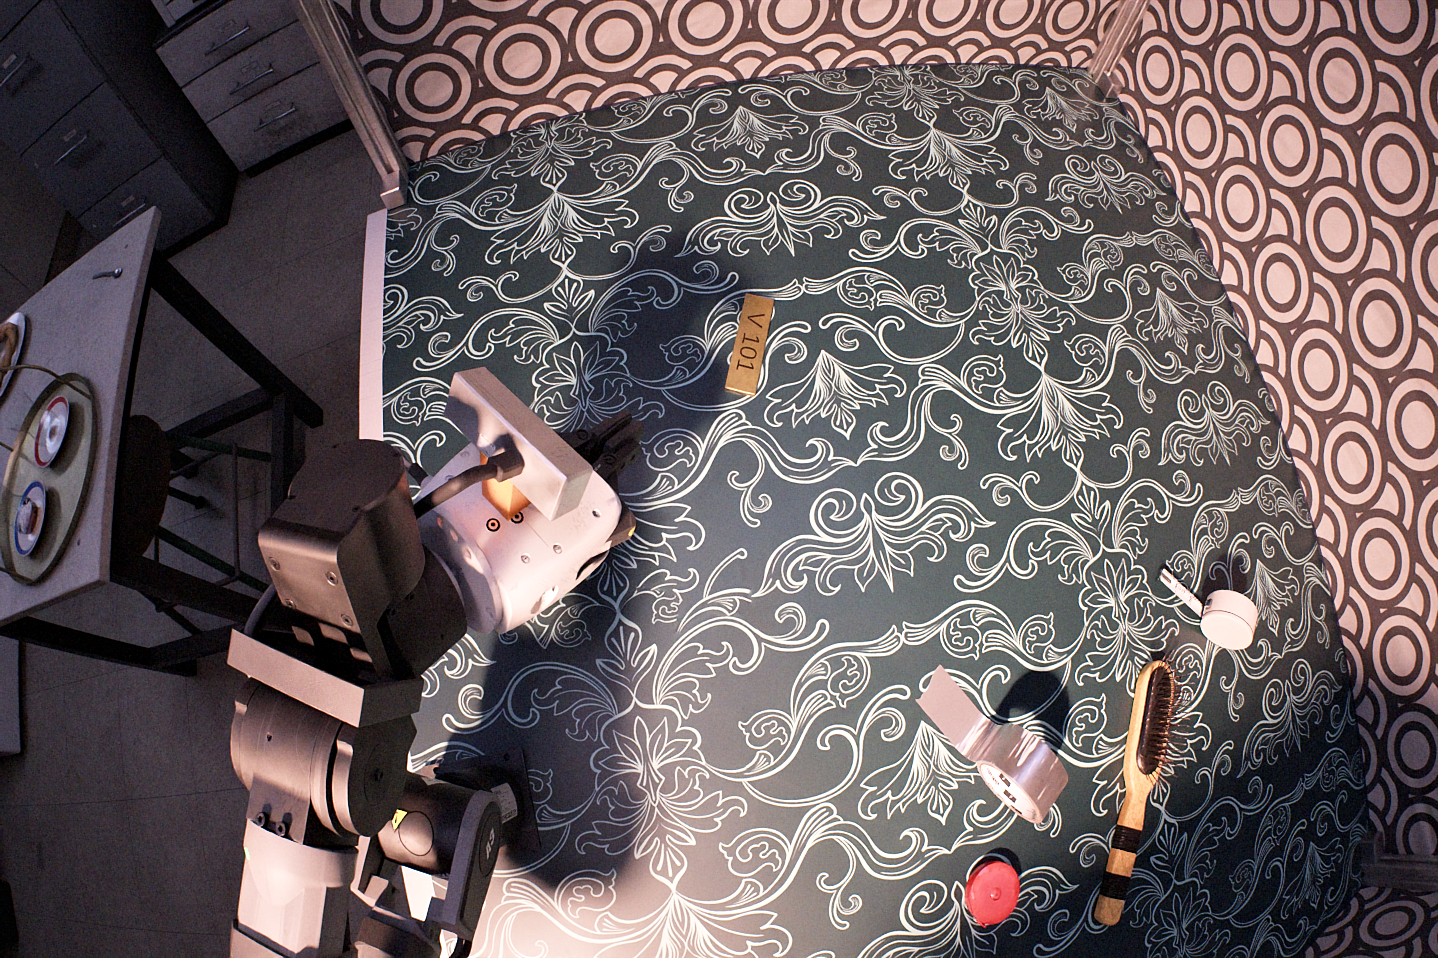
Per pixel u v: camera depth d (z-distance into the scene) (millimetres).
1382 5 266
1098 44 703
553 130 687
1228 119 544
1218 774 475
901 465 567
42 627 743
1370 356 421
